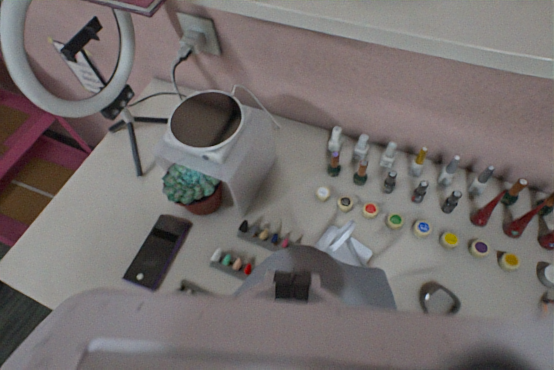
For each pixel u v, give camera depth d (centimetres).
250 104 91.9
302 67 73.7
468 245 69.1
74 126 166.2
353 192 77.1
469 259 67.8
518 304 63.3
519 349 5.0
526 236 68.9
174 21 79.5
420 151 71.5
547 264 66.1
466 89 61.7
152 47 90.8
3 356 143.0
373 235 72.0
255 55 76.9
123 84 75.4
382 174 78.6
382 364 12.9
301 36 67.6
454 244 67.7
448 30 35.5
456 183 75.7
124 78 75.1
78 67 116.8
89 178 86.2
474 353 5.3
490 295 64.4
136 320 14.8
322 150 83.3
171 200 70.3
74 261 76.0
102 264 75.0
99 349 13.5
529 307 62.9
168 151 87.8
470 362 5.2
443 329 14.9
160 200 81.2
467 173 76.6
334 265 37.1
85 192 84.3
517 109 60.6
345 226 64.8
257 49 75.2
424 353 13.5
